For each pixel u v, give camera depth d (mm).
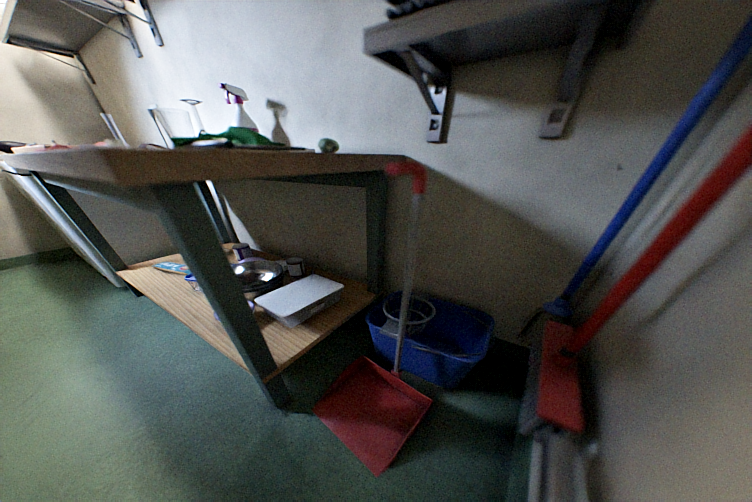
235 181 1257
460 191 675
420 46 433
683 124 354
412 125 652
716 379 220
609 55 420
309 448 614
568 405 354
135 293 1268
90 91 1598
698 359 245
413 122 646
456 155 633
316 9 628
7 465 579
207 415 693
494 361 879
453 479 555
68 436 640
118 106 1520
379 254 871
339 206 954
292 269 1080
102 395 751
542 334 543
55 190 940
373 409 704
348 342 969
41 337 994
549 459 292
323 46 667
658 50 392
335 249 1109
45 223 1646
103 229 1178
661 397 269
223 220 1574
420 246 846
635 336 360
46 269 1604
